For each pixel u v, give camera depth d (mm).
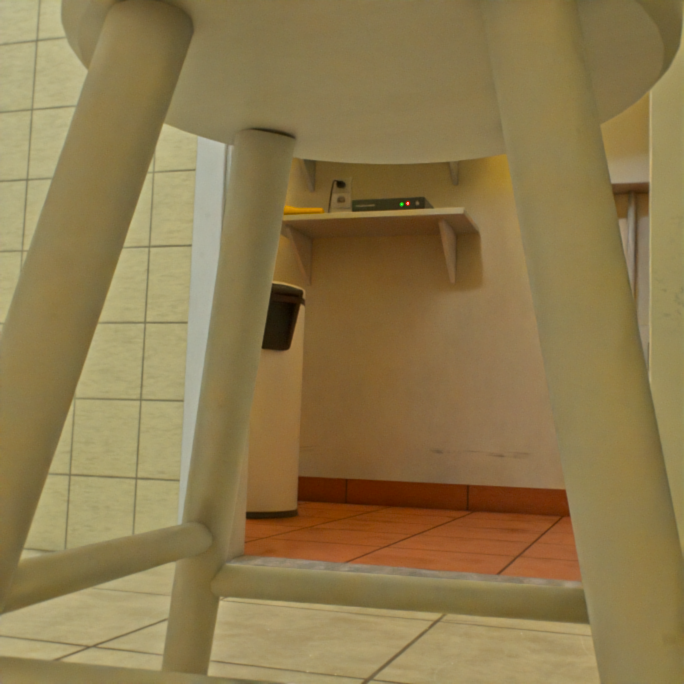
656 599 275
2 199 1944
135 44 371
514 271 3272
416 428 3320
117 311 1832
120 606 1285
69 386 352
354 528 2475
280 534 2266
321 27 395
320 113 501
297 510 2820
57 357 346
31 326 345
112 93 366
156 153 1843
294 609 1308
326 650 1066
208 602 566
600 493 287
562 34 333
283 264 3543
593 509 288
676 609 276
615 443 289
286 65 437
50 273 349
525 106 329
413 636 1158
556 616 520
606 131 3088
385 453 3345
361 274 3444
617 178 3061
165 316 1798
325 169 3532
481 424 3251
